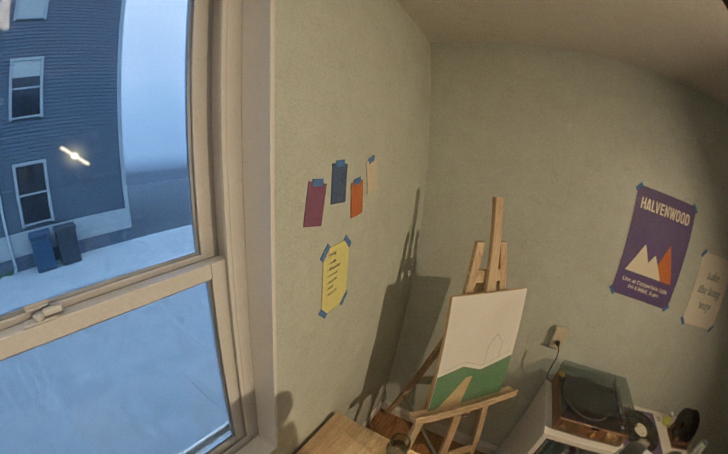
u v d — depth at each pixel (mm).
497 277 919
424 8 757
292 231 595
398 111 889
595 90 627
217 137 523
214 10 438
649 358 585
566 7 402
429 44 1065
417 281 1482
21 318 329
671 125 376
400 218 1107
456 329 896
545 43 692
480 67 962
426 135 1194
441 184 1267
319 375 878
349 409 1270
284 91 482
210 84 494
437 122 1190
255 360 705
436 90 1141
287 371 718
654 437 365
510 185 1039
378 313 1173
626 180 633
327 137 612
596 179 743
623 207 669
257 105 482
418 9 775
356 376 1185
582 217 828
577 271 883
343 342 954
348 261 826
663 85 342
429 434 1569
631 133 558
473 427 1380
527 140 928
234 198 555
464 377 941
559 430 695
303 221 616
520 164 982
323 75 551
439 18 807
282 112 492
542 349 1048
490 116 1012
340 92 611
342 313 884
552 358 1010
